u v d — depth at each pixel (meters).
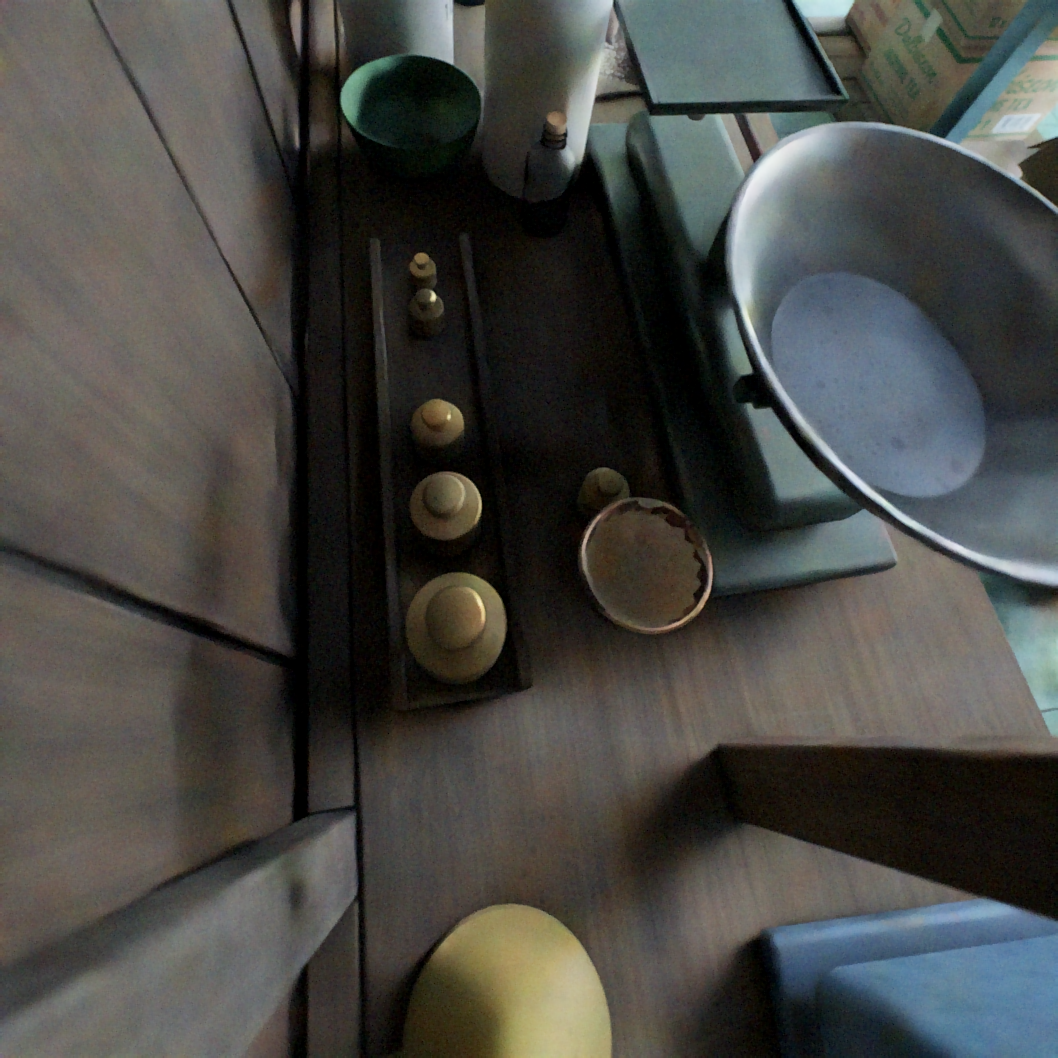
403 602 0.371
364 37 0.539
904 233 0.326
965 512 0.266
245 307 0.342
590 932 0.320
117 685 0.180
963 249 0.318
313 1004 0.299
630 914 0.325
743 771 0.329
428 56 0.526
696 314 0.418
